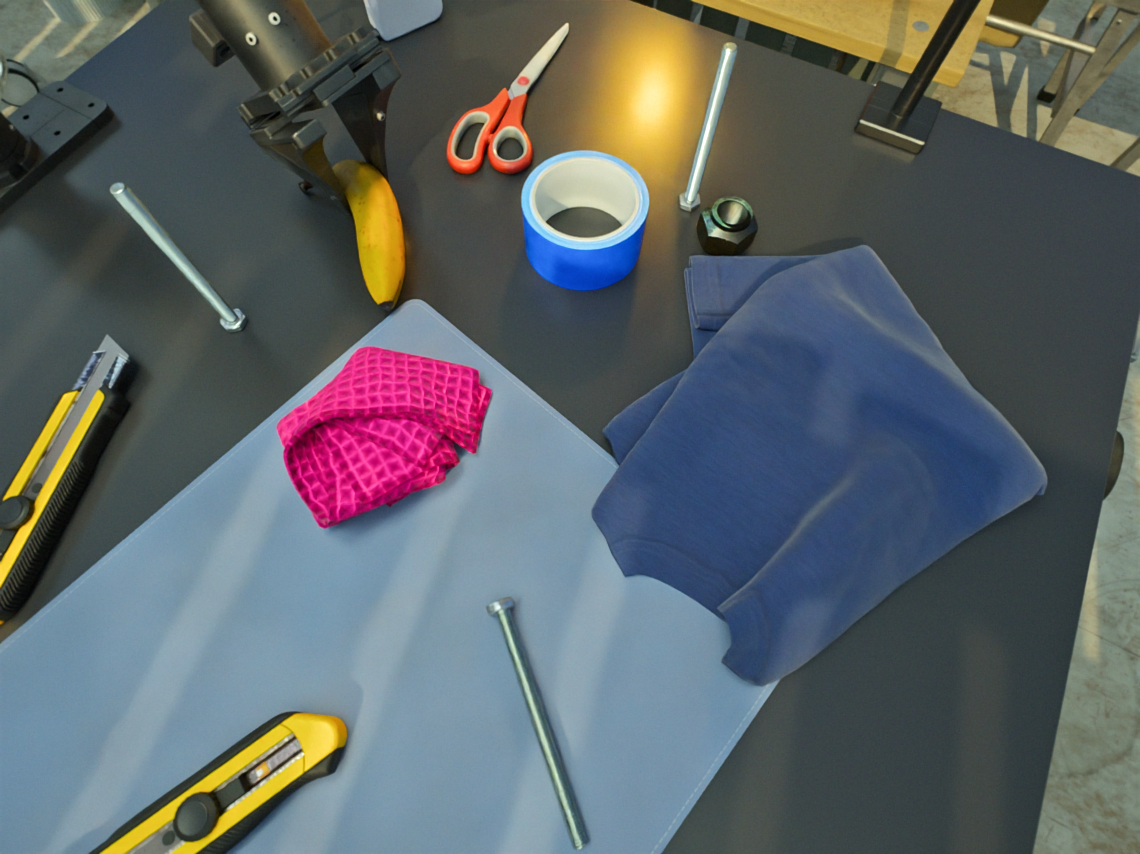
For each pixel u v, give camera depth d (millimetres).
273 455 417
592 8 615
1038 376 445
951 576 387
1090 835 1029
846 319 418
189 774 340
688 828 332
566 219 505
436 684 359
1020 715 355
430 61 584
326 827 330
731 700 355
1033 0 1549
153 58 586
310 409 385
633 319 466
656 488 391
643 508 388
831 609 352
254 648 367
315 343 457
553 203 495
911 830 332
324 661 364
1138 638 1157
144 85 571
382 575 384
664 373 447
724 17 1448
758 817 334
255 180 523
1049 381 443
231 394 440
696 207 507
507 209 510
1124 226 501
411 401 386
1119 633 1161
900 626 375
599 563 387
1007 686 361
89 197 515
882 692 360
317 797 335
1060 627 374
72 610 376
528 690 345
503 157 534
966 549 394
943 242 495
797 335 422
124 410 431
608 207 502
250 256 490
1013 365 449
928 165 529
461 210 509
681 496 393
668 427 394
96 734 348
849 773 343
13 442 425
